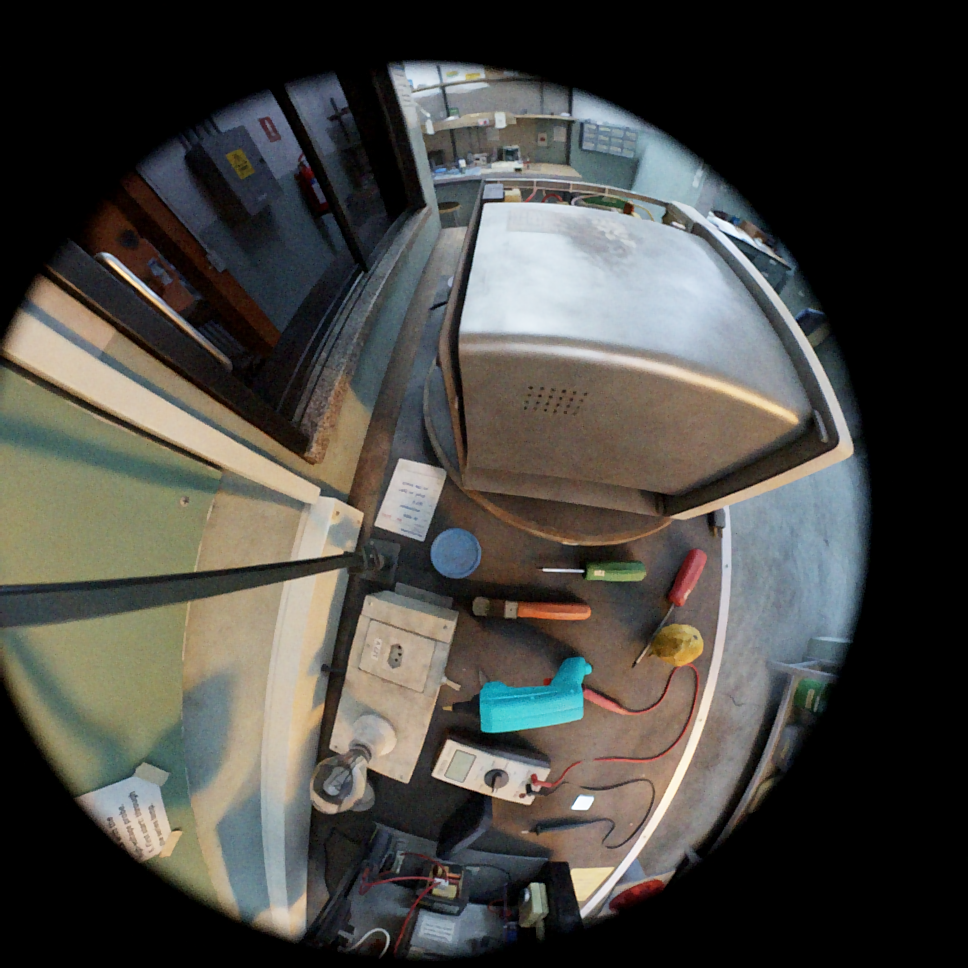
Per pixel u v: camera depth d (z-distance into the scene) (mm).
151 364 129
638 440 173
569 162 879
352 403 432
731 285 95
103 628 105
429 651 286
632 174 747
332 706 379
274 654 307
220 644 229
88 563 98
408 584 399
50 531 72
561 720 205
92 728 73
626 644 298
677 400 118
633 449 187
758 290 77
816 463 68
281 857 208
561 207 160
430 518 417
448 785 299
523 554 369
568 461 242
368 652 302
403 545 417
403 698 279
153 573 150
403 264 494
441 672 278
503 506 348
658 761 224
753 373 81
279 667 301
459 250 614
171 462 157
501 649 343
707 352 93
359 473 476
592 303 119
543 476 329
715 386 95
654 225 130
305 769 306
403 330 553
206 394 186
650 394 124
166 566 161
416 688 278
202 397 183
